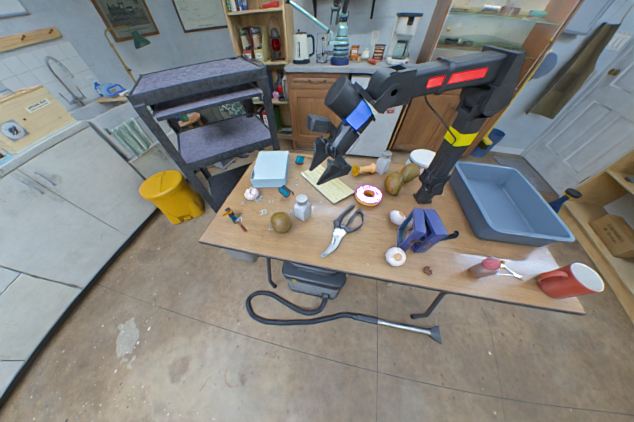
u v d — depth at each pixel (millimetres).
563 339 885
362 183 712
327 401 809
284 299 1098
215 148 1077
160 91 689
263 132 1183
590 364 796
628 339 835
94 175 1073
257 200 673
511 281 444
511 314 993
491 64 277
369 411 779
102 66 1340
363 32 1538
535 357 851
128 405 799
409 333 971
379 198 613
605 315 931
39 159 814
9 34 818
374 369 879
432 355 900
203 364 914
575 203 1376
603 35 1075
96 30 1232
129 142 1215
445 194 658
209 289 1172
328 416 775
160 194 1234
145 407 797
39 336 883
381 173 738
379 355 915
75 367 891
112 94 1227
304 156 793
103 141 1086
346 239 550
